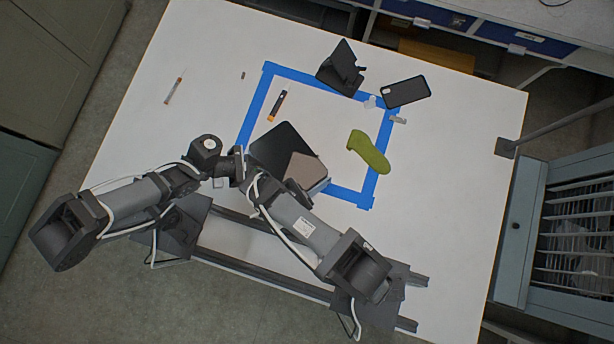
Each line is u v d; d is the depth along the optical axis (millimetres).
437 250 1012
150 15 1977
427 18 1219
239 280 1677
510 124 1098
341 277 555
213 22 1161
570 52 1166
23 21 1364
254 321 1639
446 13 1169
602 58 1148
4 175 1488
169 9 1170
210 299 1657
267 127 1086
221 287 1670
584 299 1014
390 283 840
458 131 1091
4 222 1558
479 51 1775
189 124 1084
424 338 961
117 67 1906
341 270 592
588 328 973
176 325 1631
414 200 1043
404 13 1230
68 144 1810
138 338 1617
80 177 1774
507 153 1065
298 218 638
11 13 1309
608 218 1092
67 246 588
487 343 1631
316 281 990
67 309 1640
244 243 1010
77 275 1673
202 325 1632
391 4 1207
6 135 1441
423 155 1073
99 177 1045
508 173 1064
